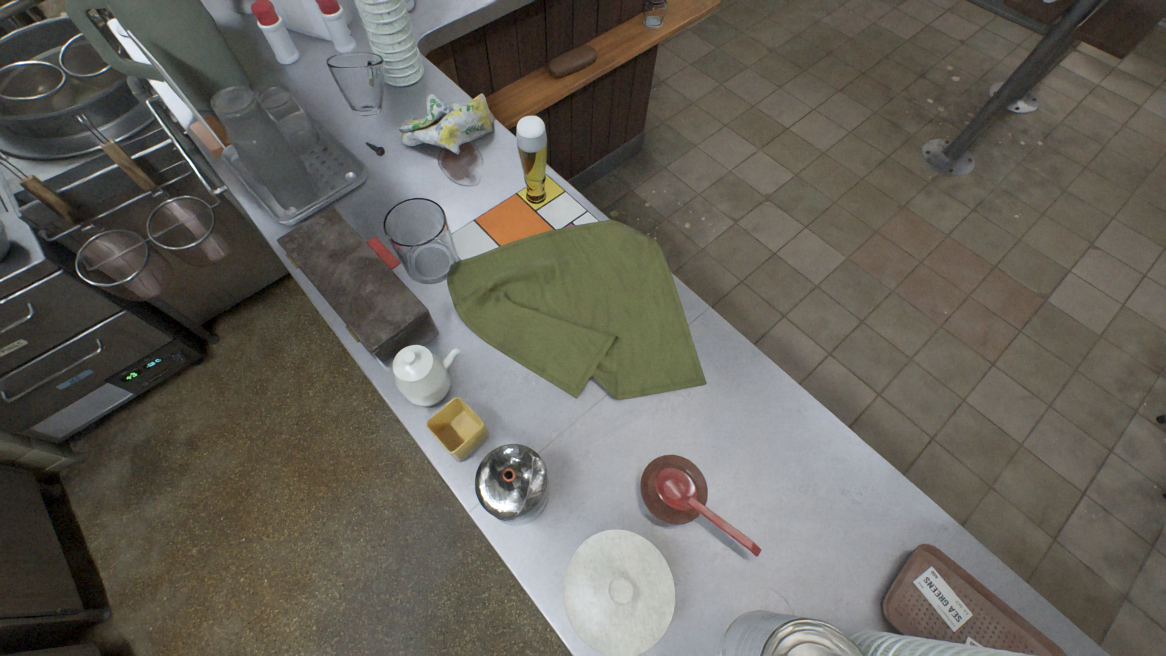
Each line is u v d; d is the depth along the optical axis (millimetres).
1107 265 1928
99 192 1189
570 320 696
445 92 913
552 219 779
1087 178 2136
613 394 640
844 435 628
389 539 1448
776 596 544
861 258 1930
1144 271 1917
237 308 1793
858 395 1672
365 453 1561
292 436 1583
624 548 496
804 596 545
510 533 570
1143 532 1485
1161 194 2099
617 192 2068
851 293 1856
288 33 986
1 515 1233
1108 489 1541
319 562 1418
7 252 1124
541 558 559
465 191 805
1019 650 523
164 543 1436
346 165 817
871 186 2101
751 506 587
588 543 501
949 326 1796
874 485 600
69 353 1315
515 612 1368
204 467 1535
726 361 672
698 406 643
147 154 1201
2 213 1185
